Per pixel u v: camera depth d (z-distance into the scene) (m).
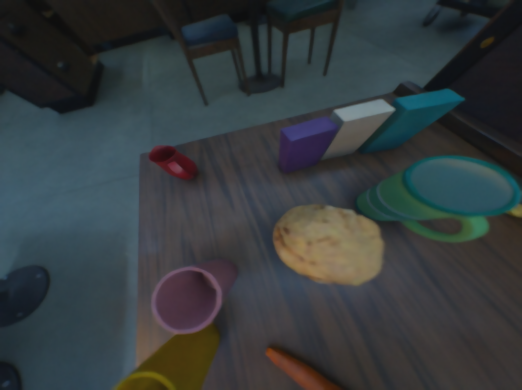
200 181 0.300
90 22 2.013
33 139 1.461
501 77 0.219
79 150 1.283
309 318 0.184
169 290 0.155
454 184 0.160
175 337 0.160
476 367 0.150
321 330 0.178
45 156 1.311
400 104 0.186
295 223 0.144
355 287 0.192
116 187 1.039
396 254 0.202
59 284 0.789
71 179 1.136
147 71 1.798
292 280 0.204
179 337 0.159
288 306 0.192
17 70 1.208
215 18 0.979
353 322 0.177
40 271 0.820
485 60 0.225
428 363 0.156
